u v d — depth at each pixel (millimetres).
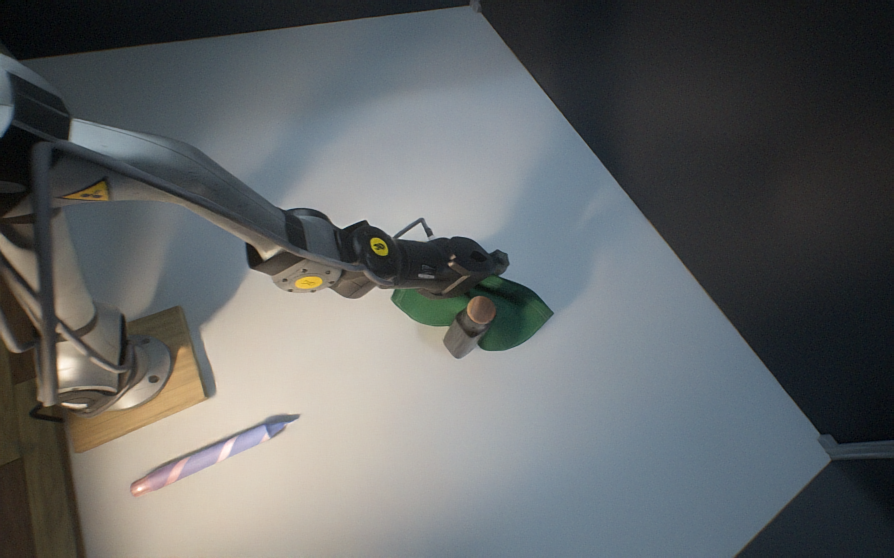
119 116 761
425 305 677
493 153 900
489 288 685
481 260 619
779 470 686
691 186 779
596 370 707
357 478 564
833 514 582
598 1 810
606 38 824
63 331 303
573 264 802
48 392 248
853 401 666
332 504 544
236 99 832
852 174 564
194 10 843
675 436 679
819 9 533
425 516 558
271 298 657
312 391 604
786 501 663
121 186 237
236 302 643
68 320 363
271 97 853
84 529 486
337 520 537
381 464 577
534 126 966
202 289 642
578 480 617
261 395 589
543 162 916
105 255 638
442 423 618
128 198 251
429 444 601
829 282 635
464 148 890
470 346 616
